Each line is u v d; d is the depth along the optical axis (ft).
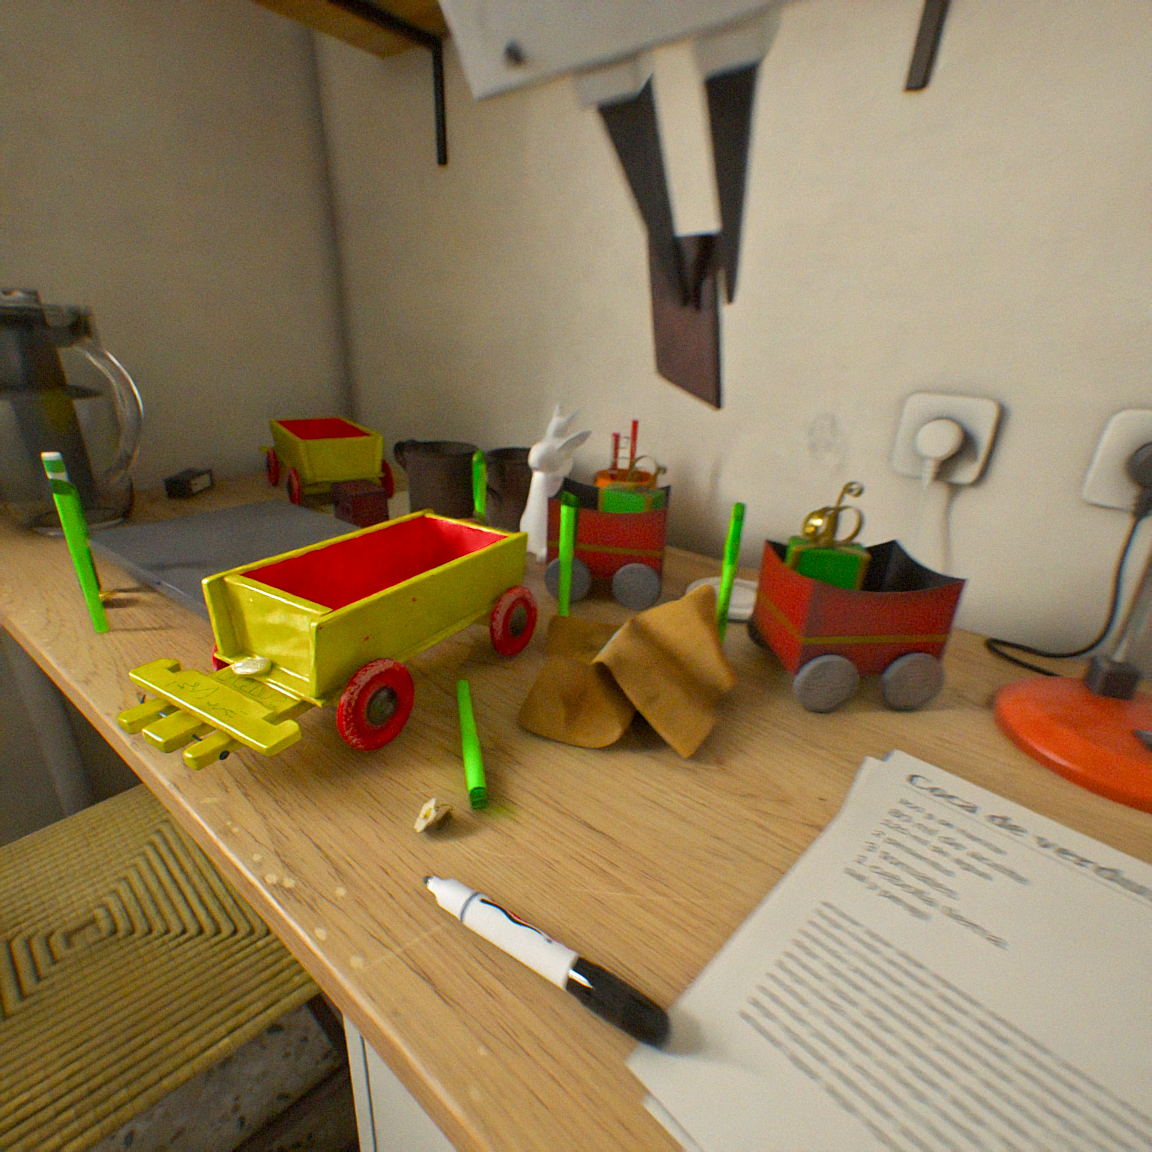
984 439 1.951
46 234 2.758
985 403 1.924
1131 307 1.706
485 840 1.171
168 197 3.039
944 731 1.565
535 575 2.383
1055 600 1.985
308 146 3.451
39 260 2.761
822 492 2.342
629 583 2.103
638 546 2.078
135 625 1.872
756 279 2.275
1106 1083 0.846
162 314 3.139
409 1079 0.843
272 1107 2.853
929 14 1.786
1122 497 1.792
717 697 1.605
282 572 1.529
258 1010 1.828
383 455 4.005
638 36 0.682
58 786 3.124
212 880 2.190
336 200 3.595
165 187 3.022
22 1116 1.586
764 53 0.713
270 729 1.180
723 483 2.584
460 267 3.149
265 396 3.627
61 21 2.648
